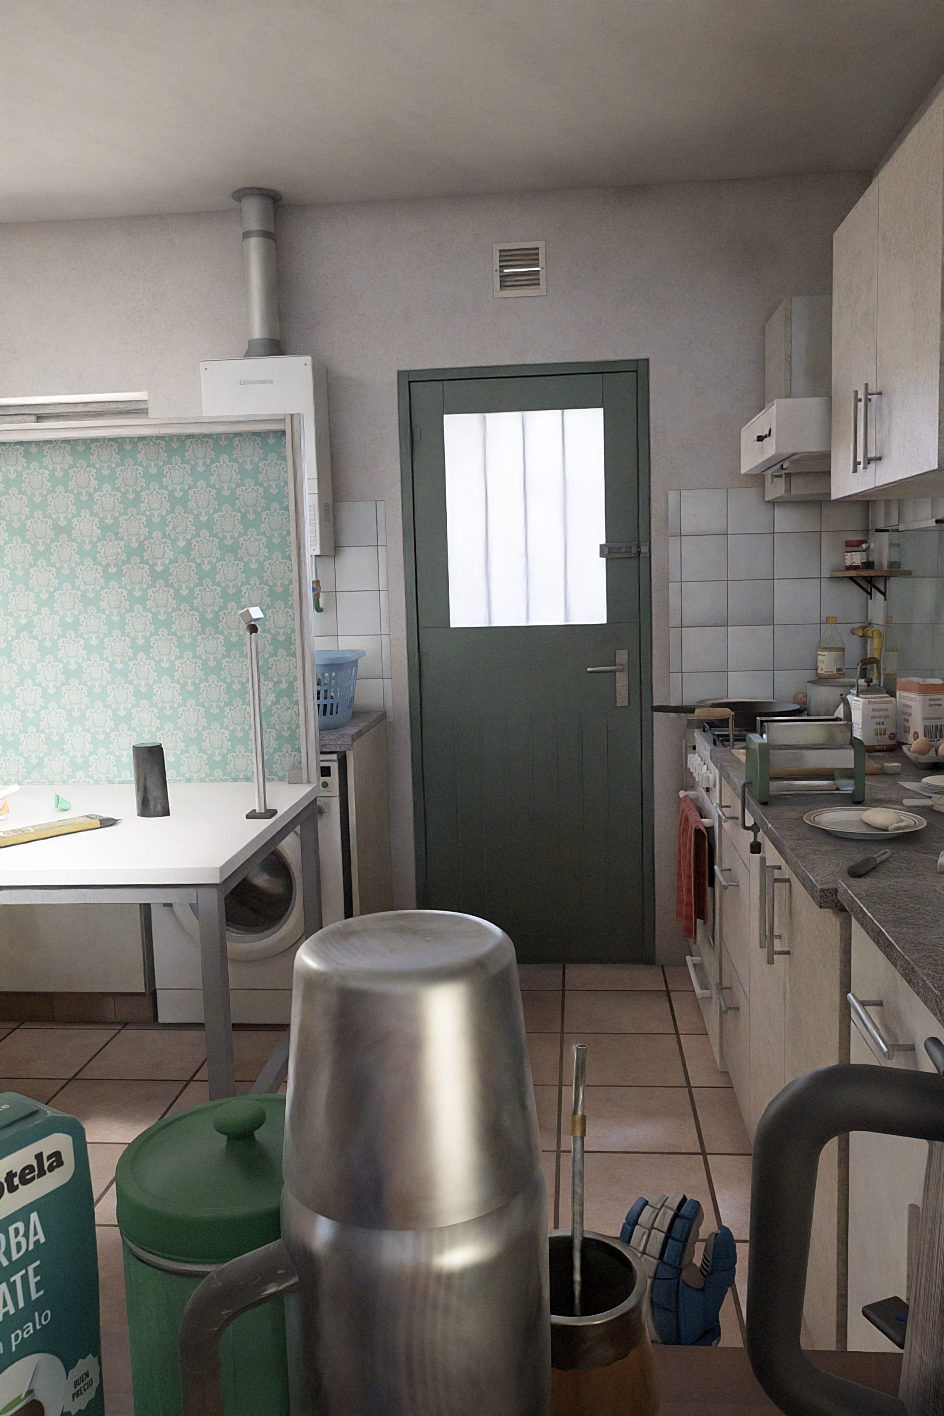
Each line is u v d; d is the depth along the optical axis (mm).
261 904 3720
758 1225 442
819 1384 449
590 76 2723
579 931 3797
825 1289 1655
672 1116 2720
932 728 2560
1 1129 497
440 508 3668
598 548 3655
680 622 3637
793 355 3178
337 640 3746
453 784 3775
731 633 3626
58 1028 3384
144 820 2539
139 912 3312
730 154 3258
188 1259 453
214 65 2608
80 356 3710
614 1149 2572
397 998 326
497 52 2585
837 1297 1586
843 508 3548
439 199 3548
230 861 2168
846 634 3594
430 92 2786
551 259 3539
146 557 2948
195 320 3662
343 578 3718
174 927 3316
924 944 1219
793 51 2623
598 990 3566
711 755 2715
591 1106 2783
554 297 3552
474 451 3654
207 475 2910
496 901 3810
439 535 3679
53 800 2815
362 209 3573
